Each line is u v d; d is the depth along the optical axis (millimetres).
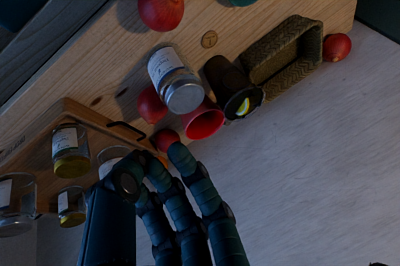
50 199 653
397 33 544
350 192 483
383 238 431
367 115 520
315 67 560
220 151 675
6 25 298
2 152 454
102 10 346
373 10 594
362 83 551
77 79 403
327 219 485
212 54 483
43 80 380
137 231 716
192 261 129
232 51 499
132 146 611
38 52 661
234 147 657
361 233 449
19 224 459
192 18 400
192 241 139
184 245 140
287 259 494
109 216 101
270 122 631
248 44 502
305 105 600
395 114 494
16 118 415
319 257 468
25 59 662
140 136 585
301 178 540
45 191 613
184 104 384
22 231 486
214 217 142
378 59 553
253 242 540
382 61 547
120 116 517
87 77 408
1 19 291
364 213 458
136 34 382
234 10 421
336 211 482
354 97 548
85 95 436
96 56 384
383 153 479
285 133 599
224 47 481
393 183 453
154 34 395
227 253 120
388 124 494
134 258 96
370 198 462
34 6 294
